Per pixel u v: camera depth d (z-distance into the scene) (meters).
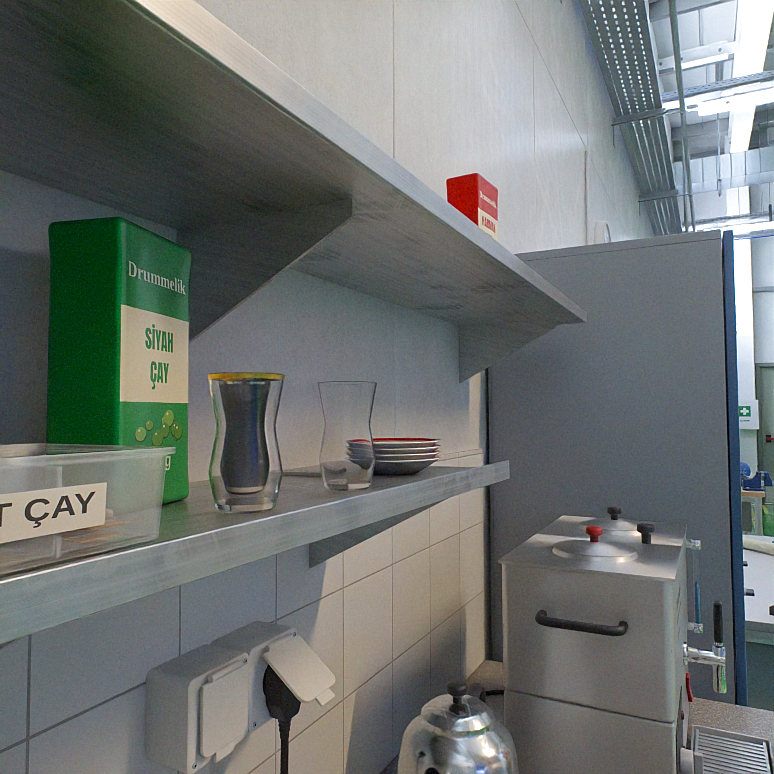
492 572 1.427
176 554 0.290
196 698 0.549
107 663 0.530
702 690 1.227
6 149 0.431
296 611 0.770
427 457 0.688
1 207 0.468
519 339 1.255
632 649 0.779
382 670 0.963
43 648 0.480
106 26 0.295
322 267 0.782
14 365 0.474
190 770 0.540
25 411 0.481
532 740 0.832
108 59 0.322
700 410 1.247
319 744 0.807
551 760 0.820
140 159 0.448
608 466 1.322
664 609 0.765
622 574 0.788
